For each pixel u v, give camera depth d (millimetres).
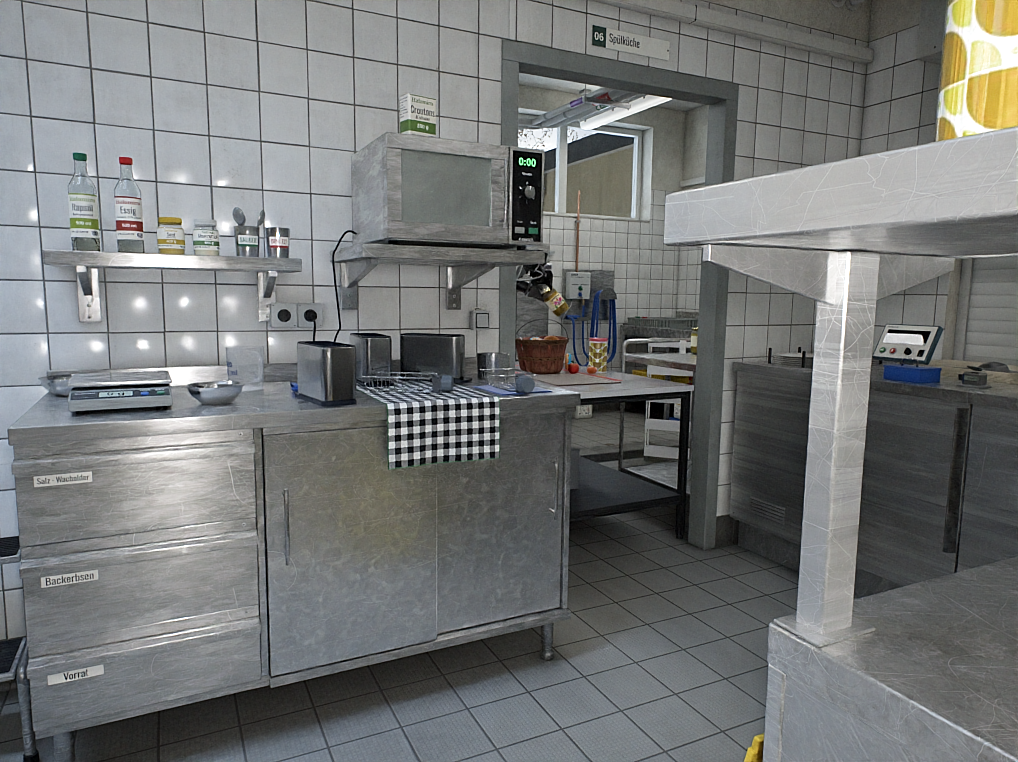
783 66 3189
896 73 3291
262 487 1800
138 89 2080
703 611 2674
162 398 1734
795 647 622
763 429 3124
